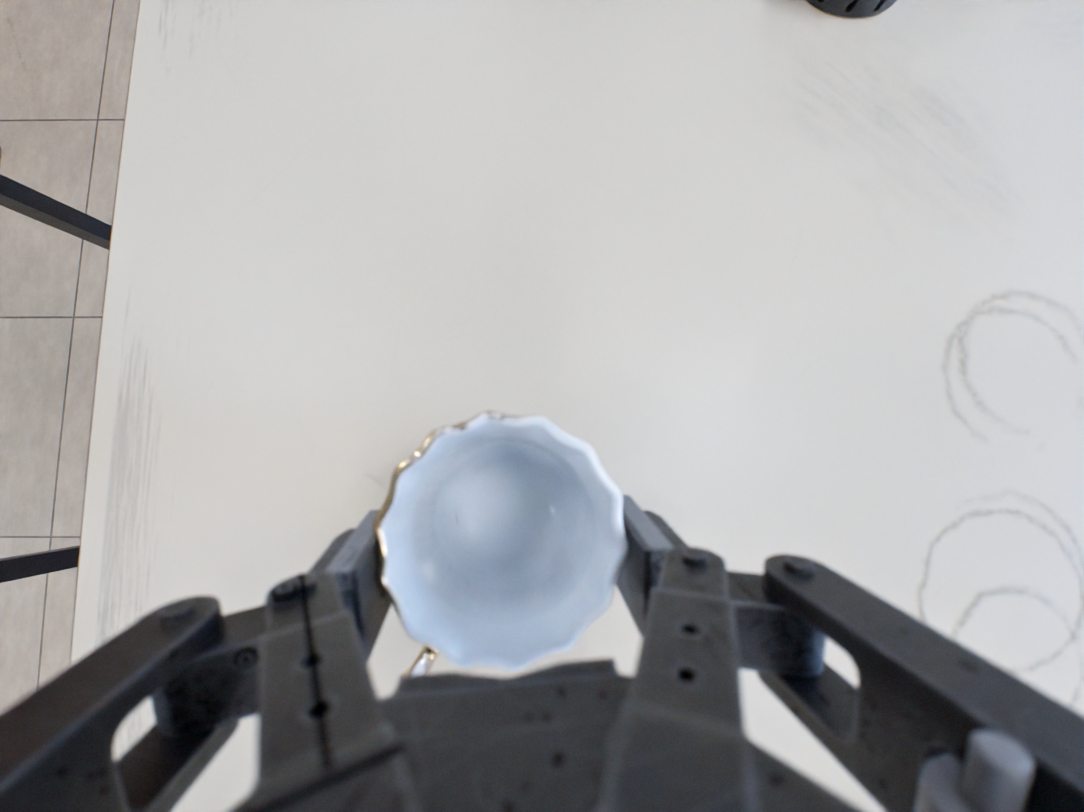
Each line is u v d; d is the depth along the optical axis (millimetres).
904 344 193
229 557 176
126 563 175
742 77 204
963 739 53
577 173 197
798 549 183
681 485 184
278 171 193
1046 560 185
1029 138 206
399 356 186
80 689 59
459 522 165
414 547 121
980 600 183
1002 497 187
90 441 179
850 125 203
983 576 184
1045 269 199
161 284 187
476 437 118
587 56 203
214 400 182
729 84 204
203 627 73
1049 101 208
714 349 190
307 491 179
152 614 75
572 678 61
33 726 53
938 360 193
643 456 185
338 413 183
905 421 190
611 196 196
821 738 74
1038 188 203
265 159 194
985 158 204
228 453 180
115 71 993
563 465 149
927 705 57
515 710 56
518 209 194
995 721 50
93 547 175
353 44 200
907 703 59
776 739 175
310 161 194
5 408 909
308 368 185
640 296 192
